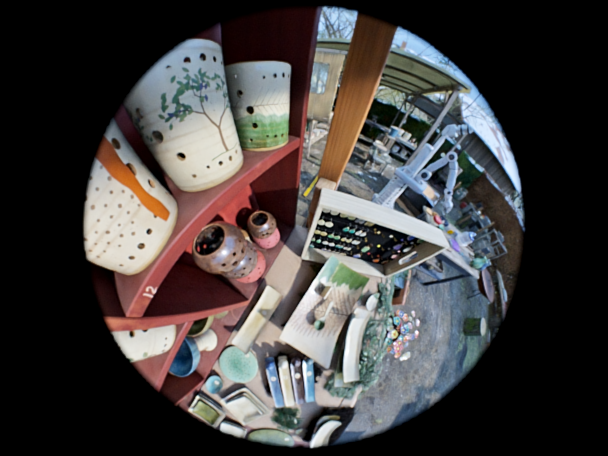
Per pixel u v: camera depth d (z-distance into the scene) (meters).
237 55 0.098
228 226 0.218
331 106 2.620
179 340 0.098
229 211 0.398
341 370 0.268
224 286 0.345
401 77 1.158
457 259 0.675
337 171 0.287
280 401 0.193
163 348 0.070
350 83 0.130
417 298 1.166
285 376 0.248
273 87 0.098
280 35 0.068
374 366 0.269
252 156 0.156
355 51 0.084
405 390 0.533
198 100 0.052
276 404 0.184
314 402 0.209
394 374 0.681
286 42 0.078
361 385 0.234
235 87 0.086
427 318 1.017
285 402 0.191
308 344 0.300
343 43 0.626
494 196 1.587
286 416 0.160
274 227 0.388
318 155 2.648
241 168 0.138
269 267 0.449
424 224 0.266
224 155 0.104
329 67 1.824
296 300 0.411
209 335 0.270
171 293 0.121
